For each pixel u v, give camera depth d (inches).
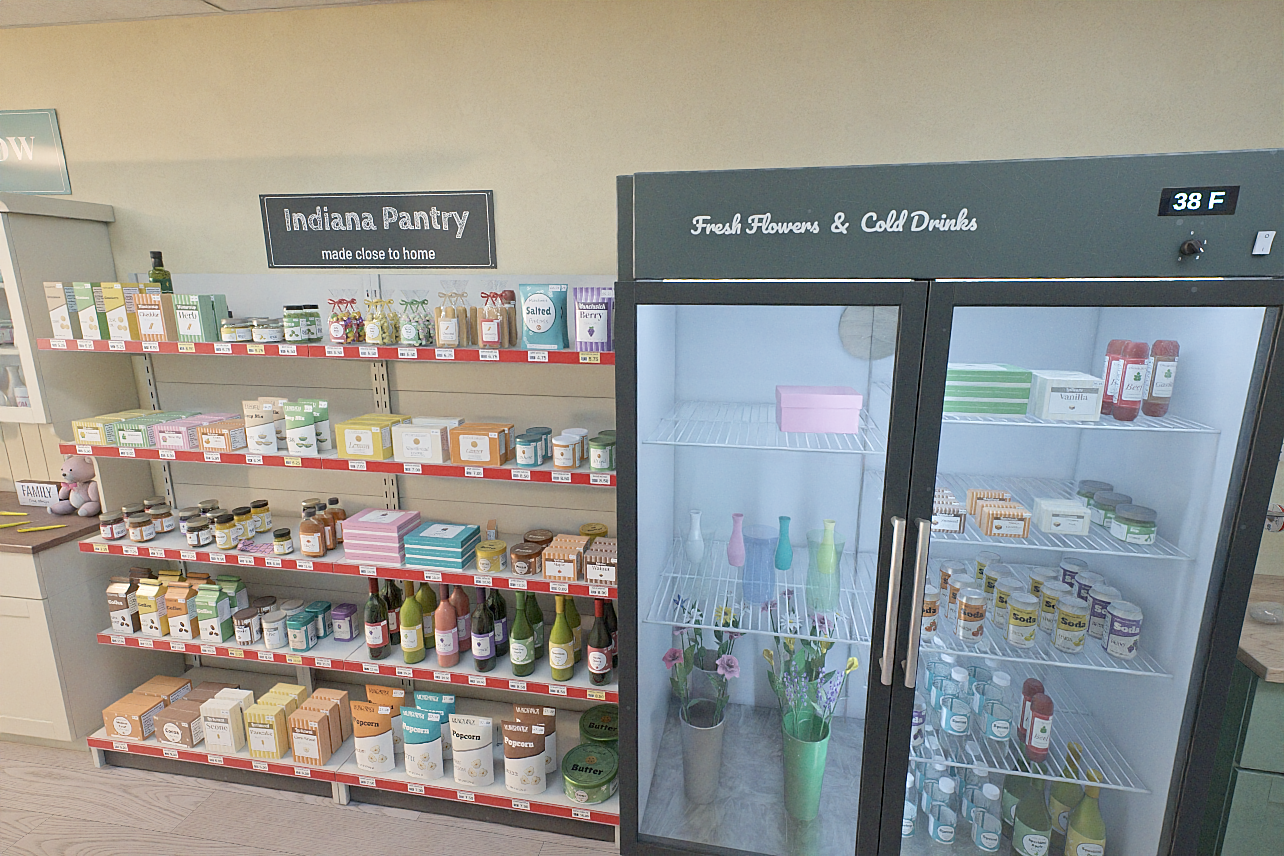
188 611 90.25
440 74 82.81
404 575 81.09
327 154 87.92
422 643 85.22
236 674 106.55
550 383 86.77
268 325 84.19
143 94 91.07
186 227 94.28
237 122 89.36
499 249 86.24
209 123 90.16
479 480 91.91
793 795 69.87
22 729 95.94
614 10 77.37
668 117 78.76
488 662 83.10
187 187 92.88
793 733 71.82
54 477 107.67
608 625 82.60
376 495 95.63
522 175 83.57
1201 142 69.46
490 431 75.64
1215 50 67.62
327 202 89.21
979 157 73.51
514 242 85.66
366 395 92.38
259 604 92.29
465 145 84.14
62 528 93.79
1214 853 64.63
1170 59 68.45
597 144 81.00
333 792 86.38
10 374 96.76
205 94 89.36
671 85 77.93
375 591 84.73
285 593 102.58
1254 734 60.81
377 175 87.23
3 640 93.23
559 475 74.17
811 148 76.52
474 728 81.73
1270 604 69.97
